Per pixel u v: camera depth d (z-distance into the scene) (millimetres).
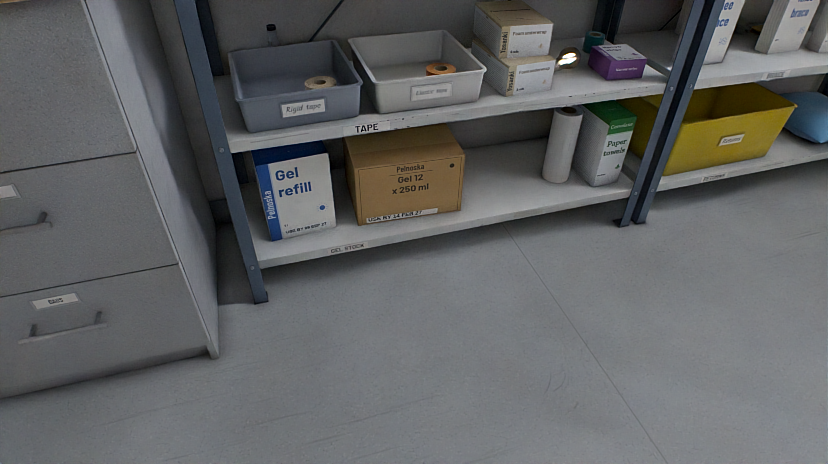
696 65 1347
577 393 1201
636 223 1689
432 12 1456
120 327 1086
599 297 1438
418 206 1441
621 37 1631
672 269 1528
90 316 1044
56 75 751
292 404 1171
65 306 1010
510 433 1122
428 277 1492
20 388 1158
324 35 1406
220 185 1595
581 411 1165
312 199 1341
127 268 1000
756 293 1454
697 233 1660
